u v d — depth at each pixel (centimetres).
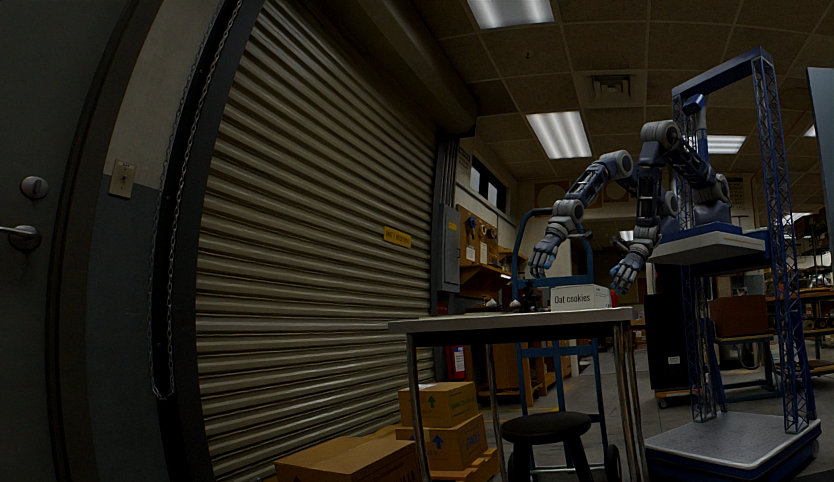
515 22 210.1
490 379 125.5
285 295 109.5
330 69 124.3
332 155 139.4
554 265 504.8
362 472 75.4
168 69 38.3
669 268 521.6
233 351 76.5
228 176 72.8
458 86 241.5
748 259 168.9
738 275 557.9
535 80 283.8
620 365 86.2
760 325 313.3
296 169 113.3
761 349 501.7
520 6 196.7
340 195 150.3
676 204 167.1
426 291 250.4
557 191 512.7
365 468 77.1
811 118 407.9
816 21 247.7
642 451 135.7
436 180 261.0
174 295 49.8
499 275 371.5
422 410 133.8
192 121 52.1
